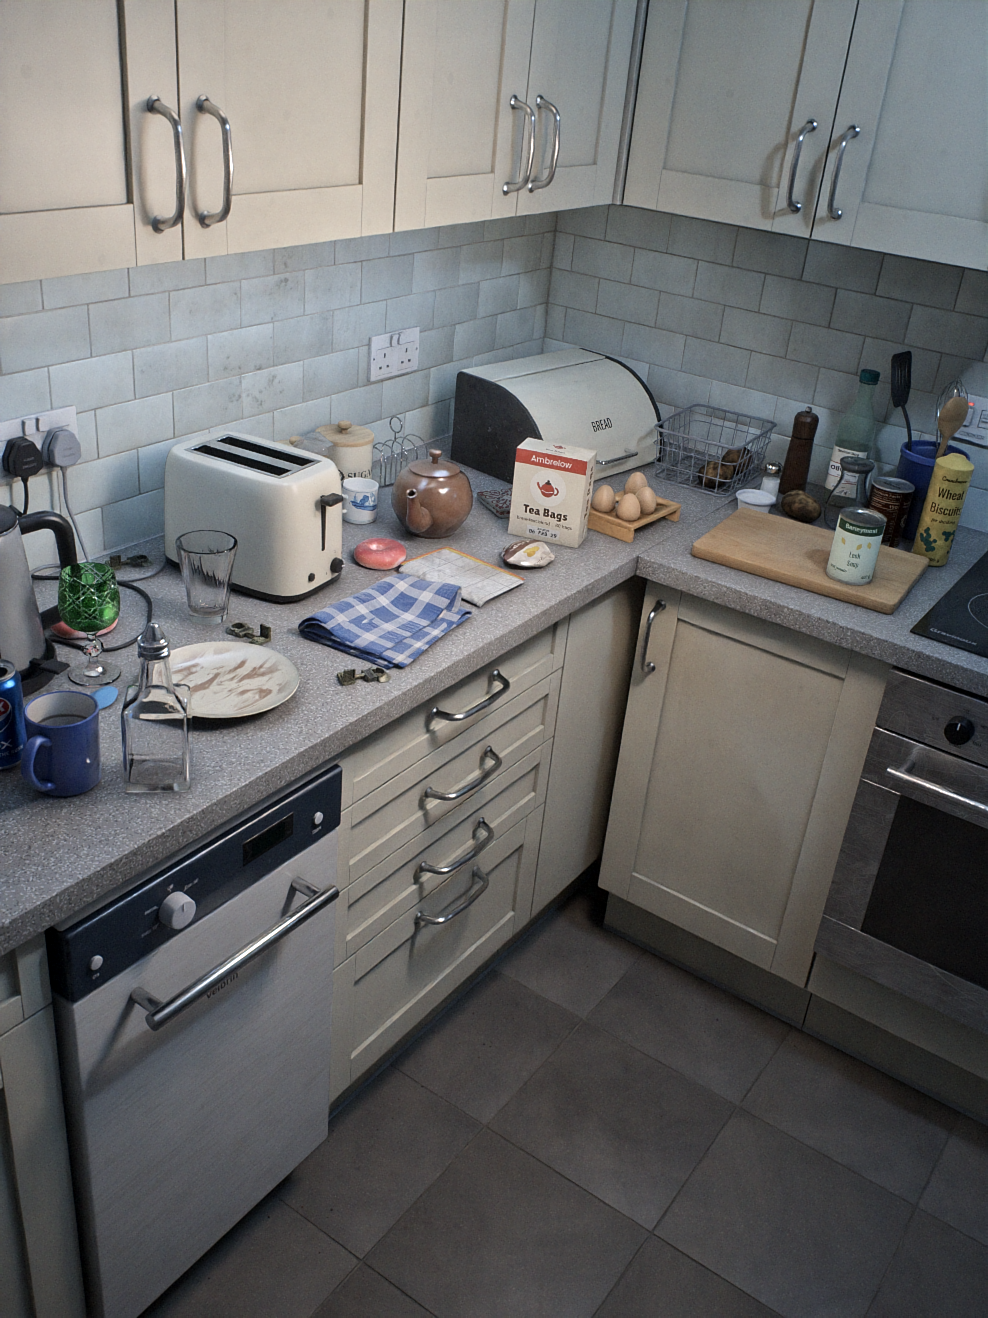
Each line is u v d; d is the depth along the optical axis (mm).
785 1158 2132
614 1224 1986
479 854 2110
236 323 2010
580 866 2527
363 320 2269
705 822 2303
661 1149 2126
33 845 1290
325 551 1859
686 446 2690
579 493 2082
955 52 1851
